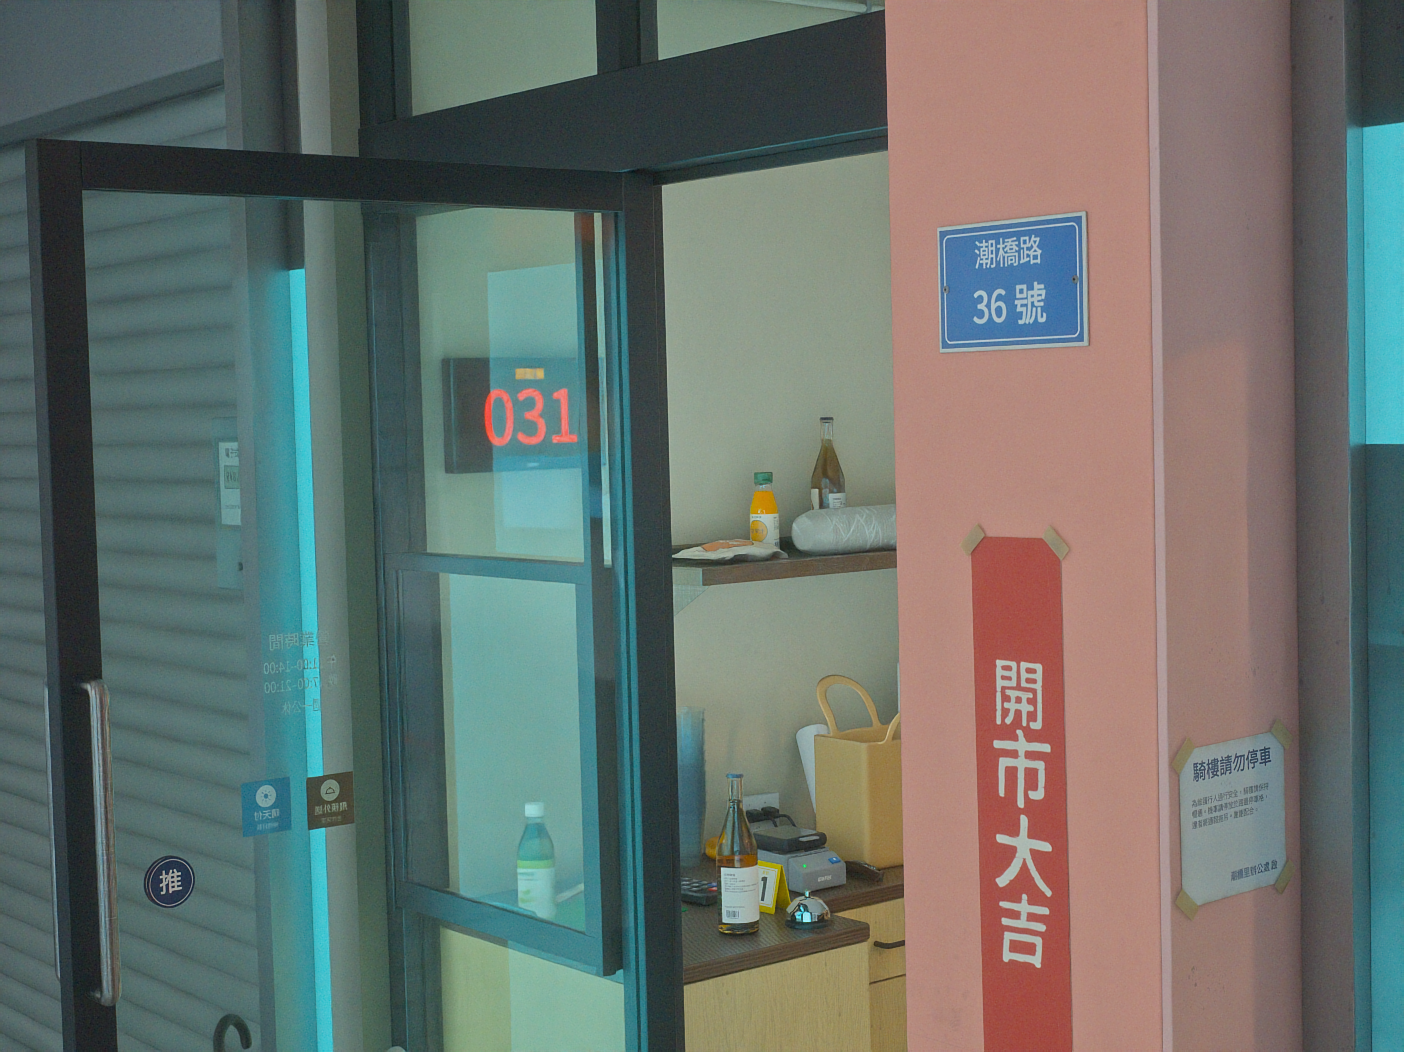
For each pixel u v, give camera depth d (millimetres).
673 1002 3443
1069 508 2107
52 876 2889
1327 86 2087
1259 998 2127
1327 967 2142
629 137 3377
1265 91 2097
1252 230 2090
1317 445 2118
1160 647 2030
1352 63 2174
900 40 2251
